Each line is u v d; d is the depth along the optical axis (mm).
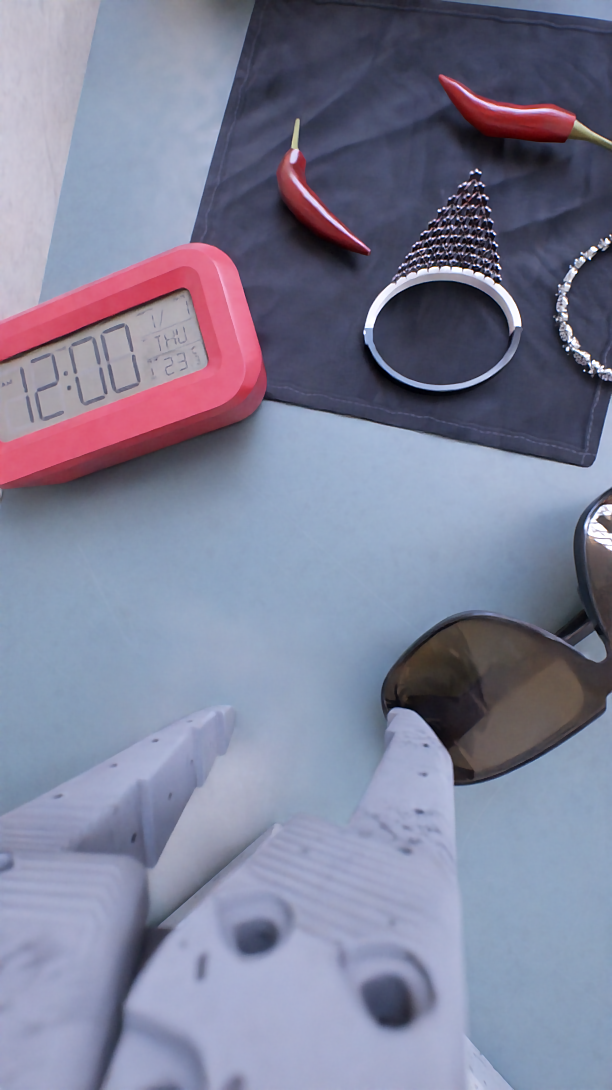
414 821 55
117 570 184
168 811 74
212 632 178
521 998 160
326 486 176
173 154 189
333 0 182
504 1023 161
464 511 170
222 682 177
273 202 181
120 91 193
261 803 174
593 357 165
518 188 170
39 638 186
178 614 180
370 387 174
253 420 180
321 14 182
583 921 159
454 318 171
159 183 189
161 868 176
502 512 168
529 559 166
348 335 176
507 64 173
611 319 165
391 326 174
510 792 164
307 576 175
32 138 199
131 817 64
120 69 193
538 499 167
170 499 183
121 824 62
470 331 170
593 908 159
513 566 167
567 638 155
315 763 172
